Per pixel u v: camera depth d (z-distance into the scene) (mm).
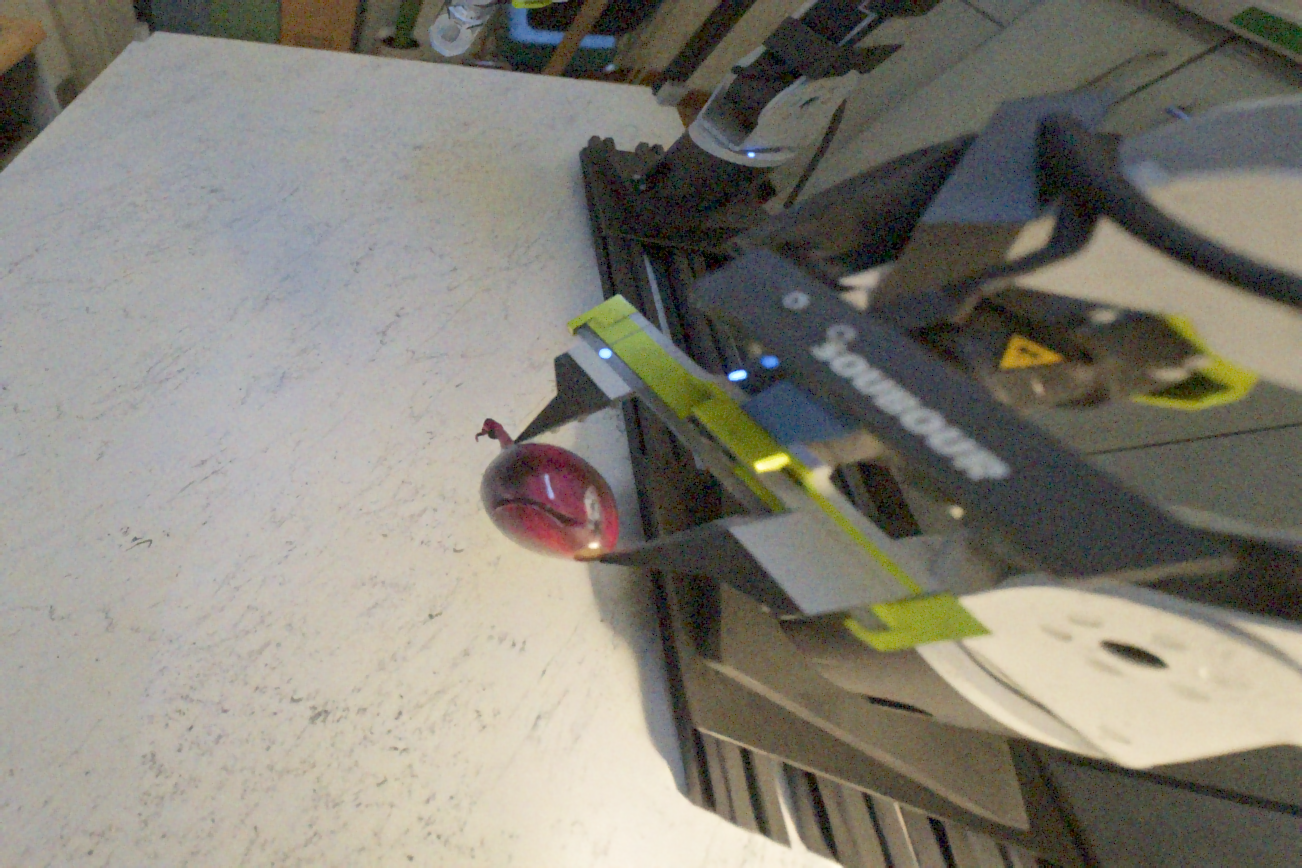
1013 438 120
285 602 319
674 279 448
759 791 238
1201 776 656
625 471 363
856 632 177
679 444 345
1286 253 108
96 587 328
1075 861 216
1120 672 163
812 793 248
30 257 527
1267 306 113
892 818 230
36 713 288
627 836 249
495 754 270
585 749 270
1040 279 138
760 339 158
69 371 435
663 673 289
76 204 580
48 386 426
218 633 309
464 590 319
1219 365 138
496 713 281
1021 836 221
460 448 378
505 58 1621
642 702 281
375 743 275
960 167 149
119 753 276
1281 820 601
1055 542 113
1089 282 132
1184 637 148
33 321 472
